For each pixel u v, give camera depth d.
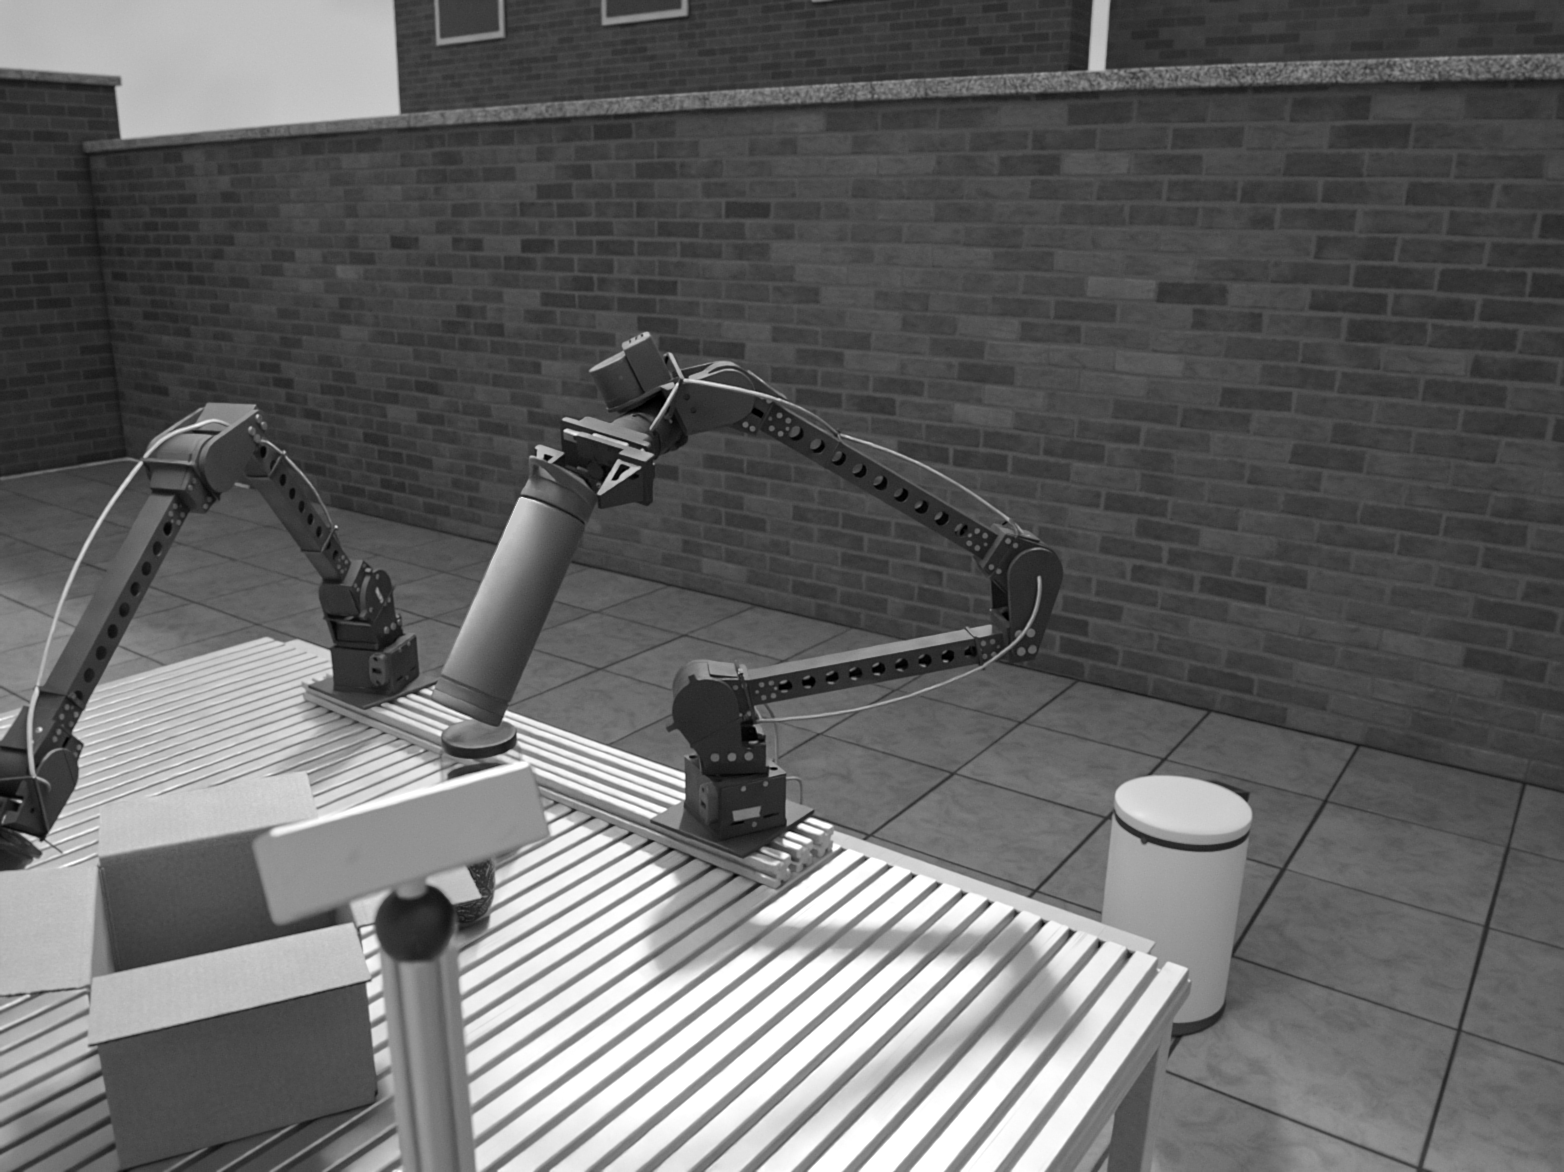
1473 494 3.329
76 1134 0.956
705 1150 0.959
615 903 1.315
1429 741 3.551
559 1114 0.998
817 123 4.270
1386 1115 2.119
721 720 1.352
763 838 1.378
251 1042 0.940
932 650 1.384
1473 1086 2.188
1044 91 3.742
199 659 2.006
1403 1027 2.359
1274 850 3.047
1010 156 3.888
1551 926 2.702
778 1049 1.081
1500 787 3.391
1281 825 3.175
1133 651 4.040
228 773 1.597
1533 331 3.151
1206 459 3.749
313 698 1.828
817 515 4.670
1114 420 3.897
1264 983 2.504
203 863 1.086
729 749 1.364
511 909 1.295
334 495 6.504
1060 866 2.971
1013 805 3.280
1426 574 3.451
